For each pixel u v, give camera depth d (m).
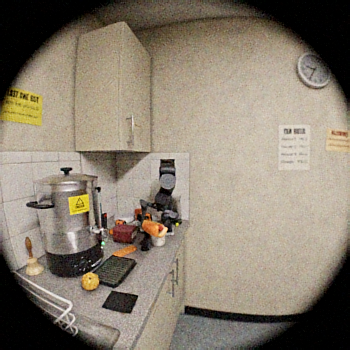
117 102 0.842
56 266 0.580
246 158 1.103
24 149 0.647
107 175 1.244
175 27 1.098
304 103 0.969
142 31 1.159
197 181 1.202
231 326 1.211
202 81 1.108
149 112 1.198
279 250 1.118
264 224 1.124
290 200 1.064
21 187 0.635
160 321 0.738
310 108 0.963
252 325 1.196
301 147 1.006
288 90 0.983
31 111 0.659
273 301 1.168
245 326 1.195
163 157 1.235
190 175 1.209
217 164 1.154
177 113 1.177
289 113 1.001
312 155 0.996
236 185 1.140
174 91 1.162
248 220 1.148
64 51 0.781
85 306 0.474
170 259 0.761
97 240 0.681
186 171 1.206
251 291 1.203
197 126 1.155
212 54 1.067
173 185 0.617
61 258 0.576
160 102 1.197
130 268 0.660
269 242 1.129
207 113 1.128
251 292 1.203
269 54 0.979
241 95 1.060
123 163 1.321
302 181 1.031
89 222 0.635
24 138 0.643
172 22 1.084
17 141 0.612
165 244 0.897
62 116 0.835
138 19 1.039
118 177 1.348
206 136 1.149
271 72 0.993
